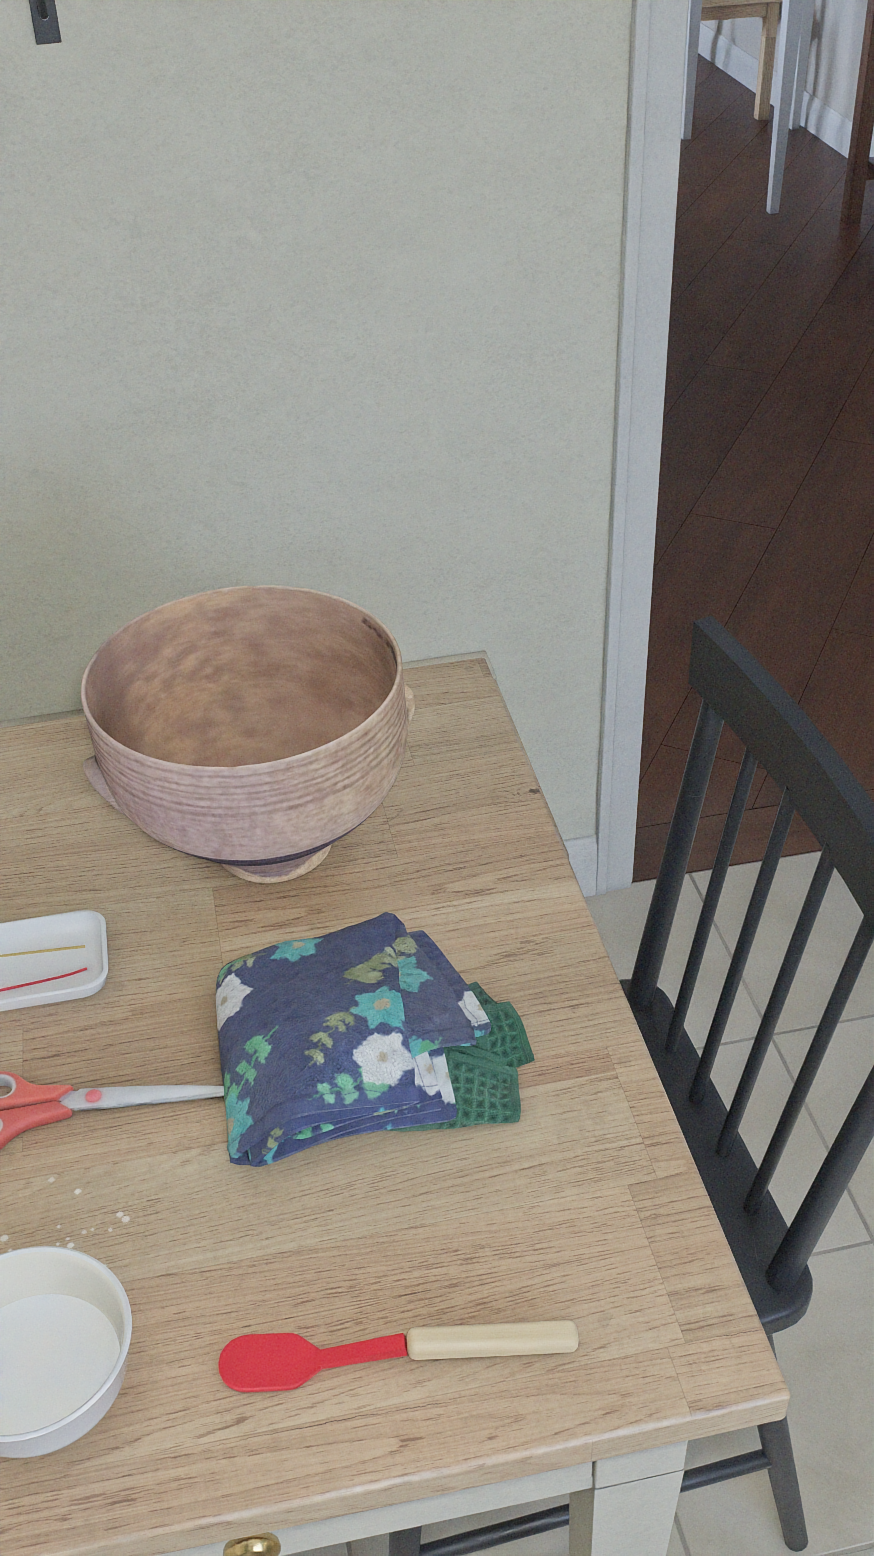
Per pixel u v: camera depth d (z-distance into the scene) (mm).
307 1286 924
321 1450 842
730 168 4909
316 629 1234
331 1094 973
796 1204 1836
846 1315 1718
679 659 2743
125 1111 1034
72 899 1201
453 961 1134
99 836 1259
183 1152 1005
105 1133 1020
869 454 3333
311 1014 1011
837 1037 2039
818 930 2197
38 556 1761
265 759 1268
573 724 2079
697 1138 1367
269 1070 990
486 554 1883
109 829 1266
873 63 4185
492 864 1216
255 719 1269
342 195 1577
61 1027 1095
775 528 3095
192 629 1229
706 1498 1560
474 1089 1017
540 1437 844
